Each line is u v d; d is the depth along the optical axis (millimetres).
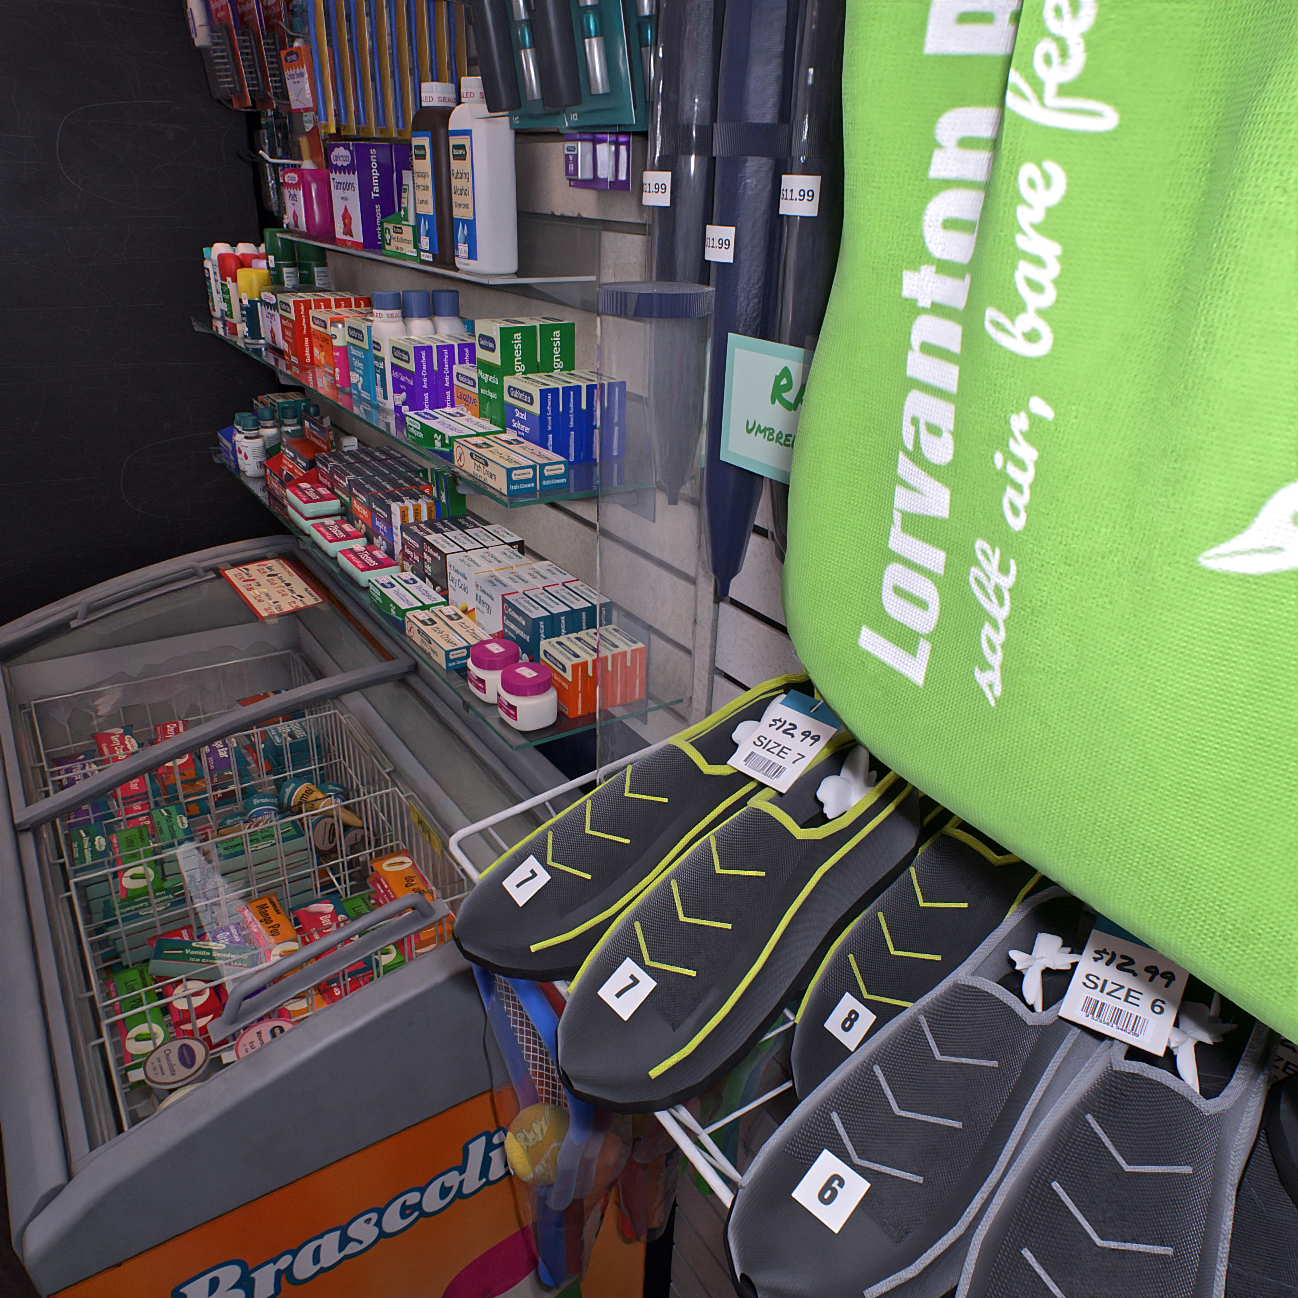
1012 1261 361
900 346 312
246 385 1966
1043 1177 380
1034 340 265
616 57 697
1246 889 251
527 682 921
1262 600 234
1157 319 249
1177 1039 421
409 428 985
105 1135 988
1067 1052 437
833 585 359
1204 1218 358
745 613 904
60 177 1683
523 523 1242
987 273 270
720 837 515
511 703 926
